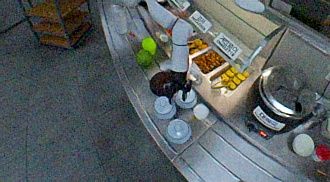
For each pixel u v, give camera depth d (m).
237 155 0.479
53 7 0.742
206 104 0.676
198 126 0.542
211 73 0.831
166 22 0.505
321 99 0.881
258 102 0.569
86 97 0.678
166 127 0.453
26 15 0.525
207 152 0.443
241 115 0.655
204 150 0.446
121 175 0.426
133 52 0.707
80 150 0.393
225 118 0.608
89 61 0.934
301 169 0.448
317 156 0.493
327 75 0.864
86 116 0.574
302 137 0.589
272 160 0.500
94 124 0.572
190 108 0.610
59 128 0.397
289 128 0.522
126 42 0.734
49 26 0.717
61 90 0.570
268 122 0.521
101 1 0.865
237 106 0.698
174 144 0.413
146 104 0.504
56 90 0.542
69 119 0.478
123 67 0.588
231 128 0.604
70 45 0.845
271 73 0.674
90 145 0.453
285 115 0.501
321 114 0.727
